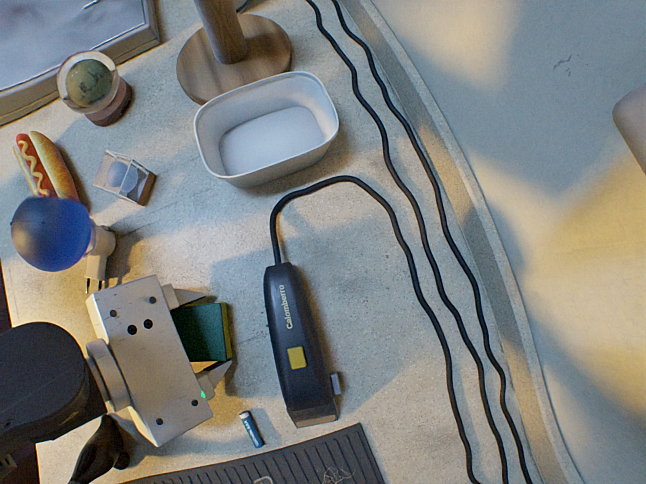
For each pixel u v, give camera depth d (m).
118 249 0.341
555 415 0.264
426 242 0.334
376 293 0.333
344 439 0.304
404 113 0.366
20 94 0.339
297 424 0.300
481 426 0.306
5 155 0.364
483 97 0.243
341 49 0.381
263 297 0.333
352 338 0.326
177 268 0.338
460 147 0.312
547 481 0.285
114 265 0.338
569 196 0.188
